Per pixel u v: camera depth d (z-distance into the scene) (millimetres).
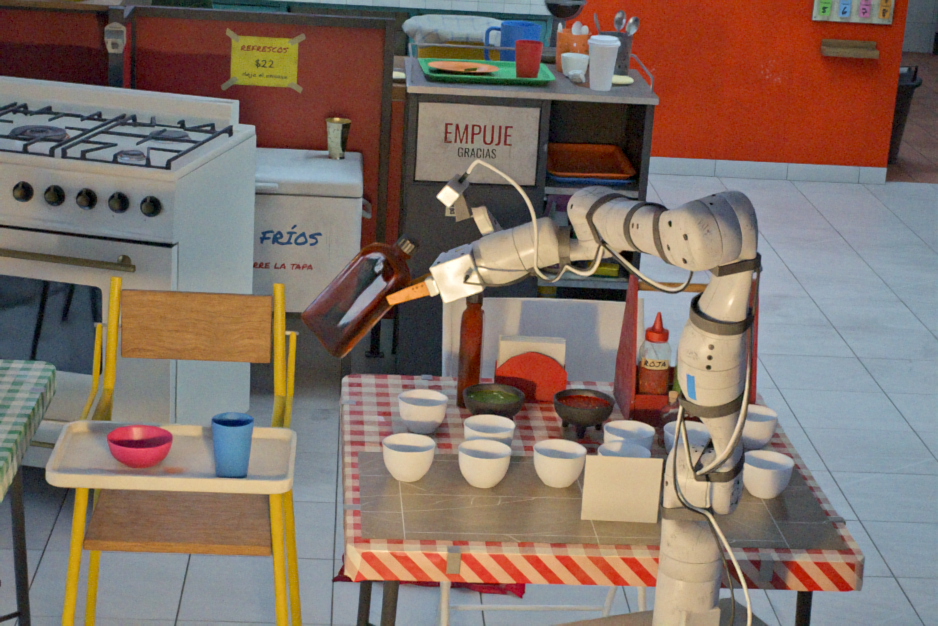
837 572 2871
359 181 5318
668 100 8601
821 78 8609
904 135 9970
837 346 6342
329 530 4645
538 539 2875
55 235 4445
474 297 3376
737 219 2381
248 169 4874
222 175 4676
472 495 3024
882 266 7374
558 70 5619
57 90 4919
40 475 4865
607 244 2662
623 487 2942
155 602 4213
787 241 7659
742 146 8689
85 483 2923
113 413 4551
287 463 3053
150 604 4202
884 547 4753
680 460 2630
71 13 5580
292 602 3589
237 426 3002
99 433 3132
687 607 2674
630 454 3124
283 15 5603
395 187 5863
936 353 6334
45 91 4927
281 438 3159
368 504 2964
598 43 5309
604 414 3287
